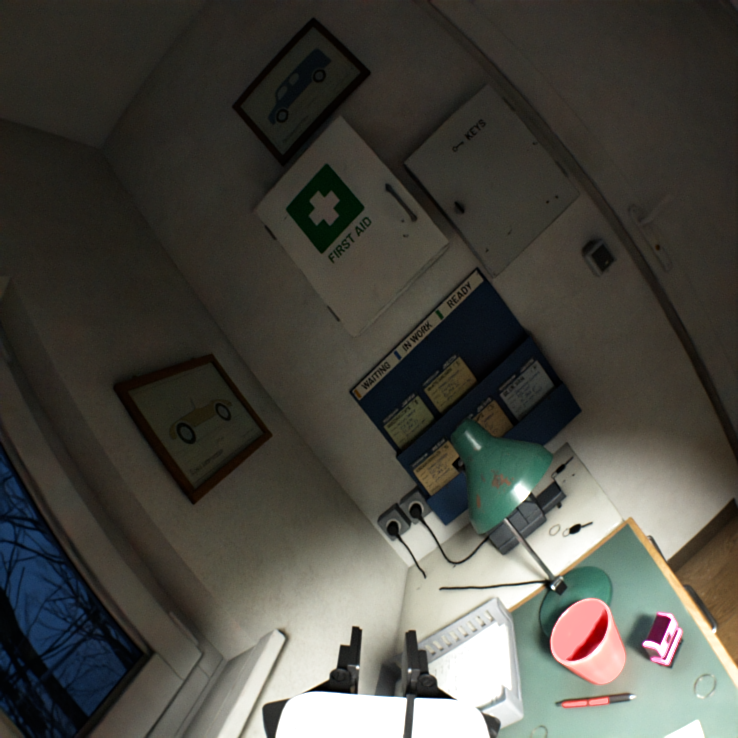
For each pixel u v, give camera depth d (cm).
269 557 87.3
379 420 129.0
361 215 105.5
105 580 59.0
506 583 86.8
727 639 81.3
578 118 107.3
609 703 43.3
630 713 39.8
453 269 117.7
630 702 41.2
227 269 130.7
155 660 57.0
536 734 48.6
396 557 134.0
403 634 101.6
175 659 60.2
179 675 58.8
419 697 18.2
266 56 116.0
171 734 50.8
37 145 96.5
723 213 101.9
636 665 45.3
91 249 96.9
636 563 60.9
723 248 104.0
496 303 116.5
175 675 58.0
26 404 64.2
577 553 76.4
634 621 51.9
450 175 105.2
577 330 113.6
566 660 50.4
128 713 46.5
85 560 58.2
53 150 103.4
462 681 69.2
